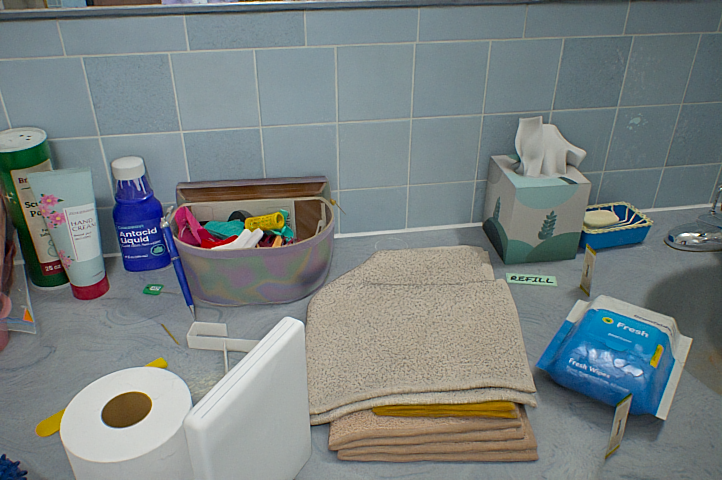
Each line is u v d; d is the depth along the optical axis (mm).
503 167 900
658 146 991
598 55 892
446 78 872
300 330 519
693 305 943
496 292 758
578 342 679
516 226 875
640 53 901
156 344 755
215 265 772
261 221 883
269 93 841
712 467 601
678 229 952
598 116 944
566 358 667
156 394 550
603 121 950
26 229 799
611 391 639
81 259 802
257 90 837
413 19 821
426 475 594
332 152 902
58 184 761
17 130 796
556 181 861
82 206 779
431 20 826
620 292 851
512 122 925
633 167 1004
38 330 777
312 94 852
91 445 501
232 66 814
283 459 552
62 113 809
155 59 793
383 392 633
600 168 995
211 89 825
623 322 711
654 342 681
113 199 884
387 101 875
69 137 827
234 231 849
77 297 830
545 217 874
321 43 818
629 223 993
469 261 898
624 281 874
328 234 820
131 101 816
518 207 859
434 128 909
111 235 912
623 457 612
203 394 684
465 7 825
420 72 861
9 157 746
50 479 587
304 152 895
